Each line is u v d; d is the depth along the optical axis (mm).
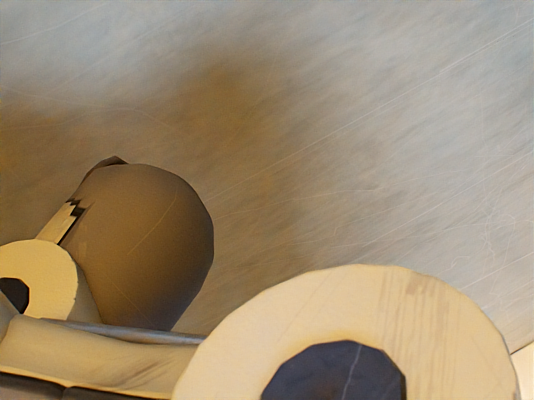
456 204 250
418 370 51
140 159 168
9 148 149
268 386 53
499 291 338
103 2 131
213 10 143
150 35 142
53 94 143
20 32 129
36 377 61
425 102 196
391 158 211
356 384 51
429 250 269
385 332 54
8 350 67
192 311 233
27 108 143
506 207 269
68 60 138
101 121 154
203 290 225
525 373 430
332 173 204
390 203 230
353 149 199
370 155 205
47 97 143
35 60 135
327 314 56
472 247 284
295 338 56
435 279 56
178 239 122
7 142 147
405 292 56
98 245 117
